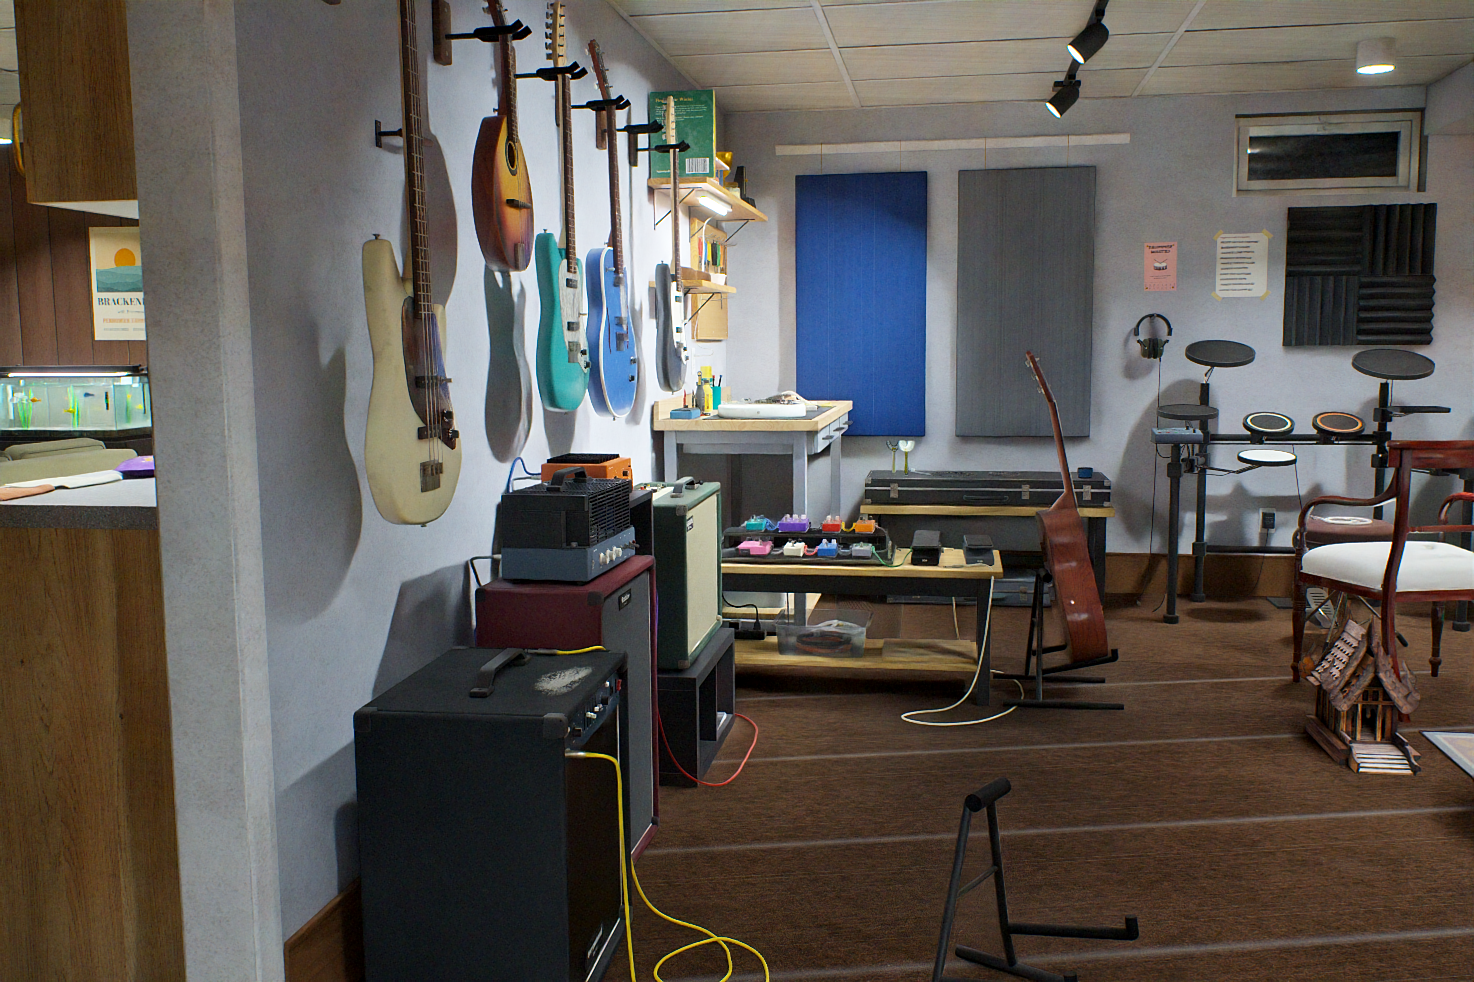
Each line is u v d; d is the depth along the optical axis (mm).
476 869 2142
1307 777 3483
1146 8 4232
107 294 6756
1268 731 3892
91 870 2298
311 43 2221
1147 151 5803
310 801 2247
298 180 2183
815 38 4607
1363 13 4326
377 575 2498
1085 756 3675
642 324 4580
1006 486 5663
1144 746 3760
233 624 2008
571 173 3166
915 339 6023
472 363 2976
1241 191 5848
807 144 6037
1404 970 2418
